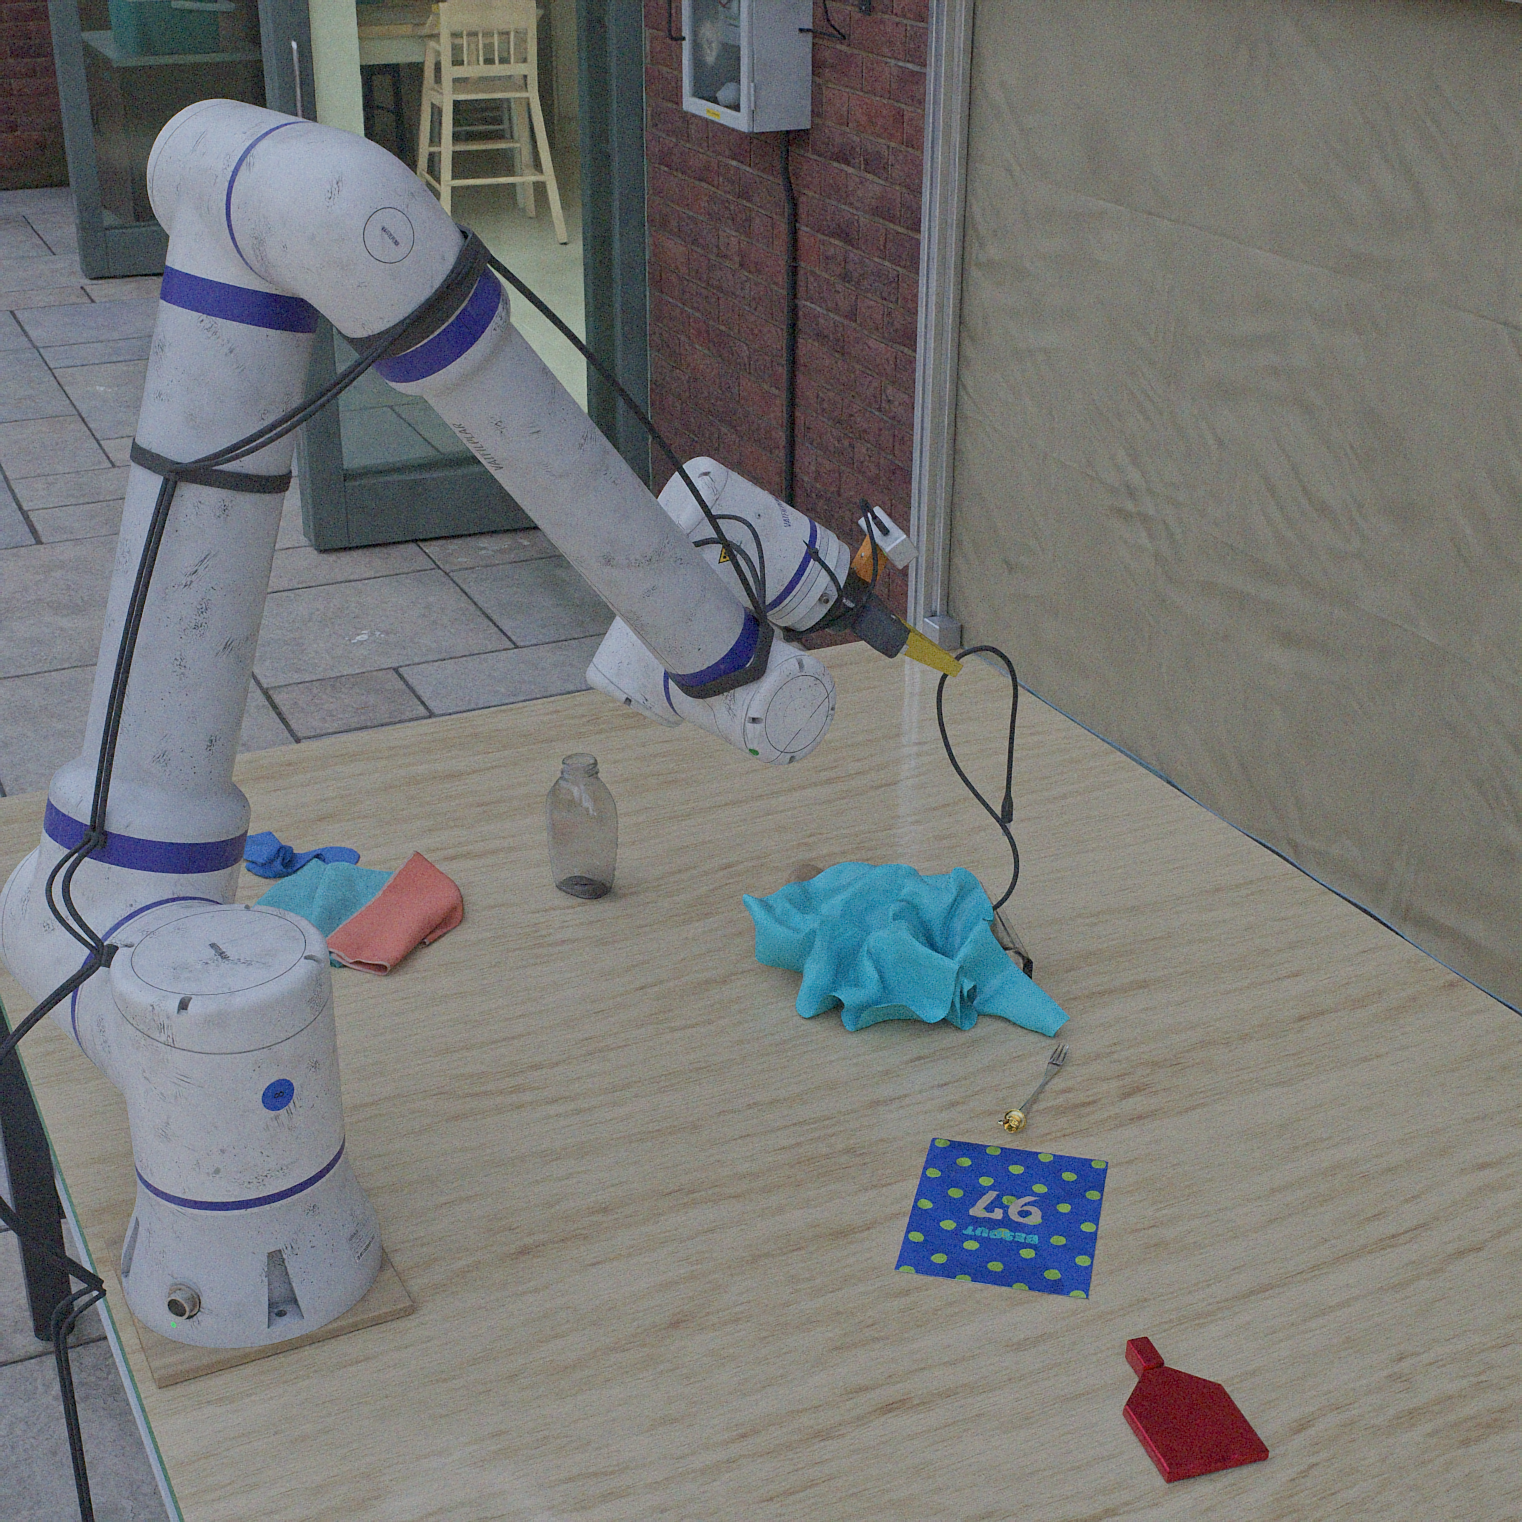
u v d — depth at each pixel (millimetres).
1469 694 2110
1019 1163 1901
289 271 1545
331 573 5305
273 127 1579
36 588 5203
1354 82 2106
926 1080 2020
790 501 4812
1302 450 2271
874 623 2063
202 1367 1649
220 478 1655
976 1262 1778
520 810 2519
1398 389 2126
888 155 4176
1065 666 2751
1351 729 2280
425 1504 1535
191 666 1694
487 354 1603
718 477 1989
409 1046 2067
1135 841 2456
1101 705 2696
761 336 4829
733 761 2641
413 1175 1883
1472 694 2107
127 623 1654
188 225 1621
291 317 1647
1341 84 2121
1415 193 2058
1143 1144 1930
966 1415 1618
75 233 8837
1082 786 2584
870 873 2203
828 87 4345
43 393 6720
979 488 2863
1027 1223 1825
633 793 2561
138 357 7111
